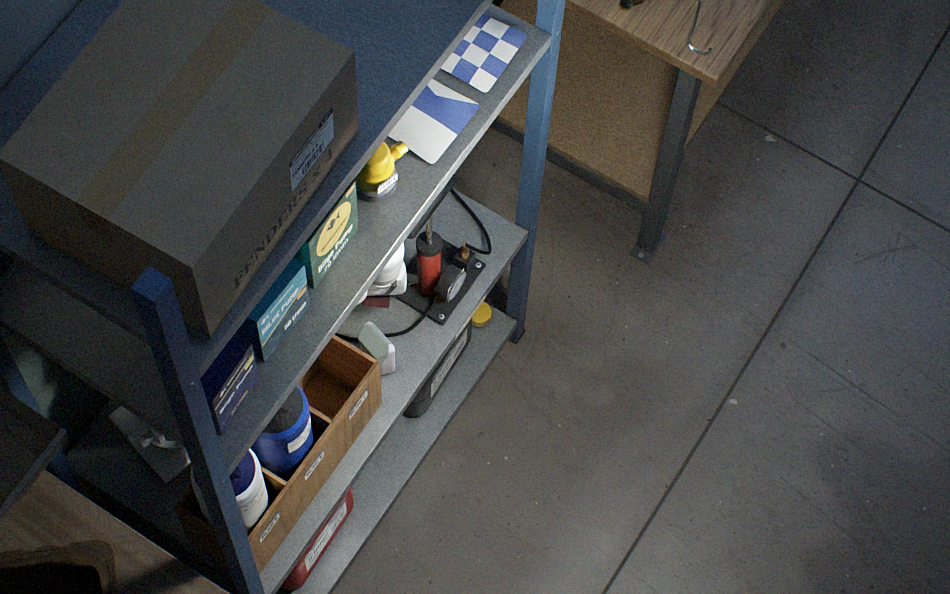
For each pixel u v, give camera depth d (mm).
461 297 3421
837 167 4228
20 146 2098
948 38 4411
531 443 3890
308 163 2223
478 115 2800
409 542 3781
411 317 3412
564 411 3926
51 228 2204
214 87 2141
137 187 2076
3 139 2332
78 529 2839
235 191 2077
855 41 4396
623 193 3955
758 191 4192
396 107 2369
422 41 2418
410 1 2448
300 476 3071
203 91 2138
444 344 3389
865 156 4245
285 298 2524
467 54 2837
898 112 4305
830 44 4389
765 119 4283
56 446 2513
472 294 3438
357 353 3159
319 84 2147
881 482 3869
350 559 3636
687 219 4152
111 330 2616
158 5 2195
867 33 4409
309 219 2290
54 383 3074
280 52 2166
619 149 3977
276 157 2107
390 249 2690
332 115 2215
